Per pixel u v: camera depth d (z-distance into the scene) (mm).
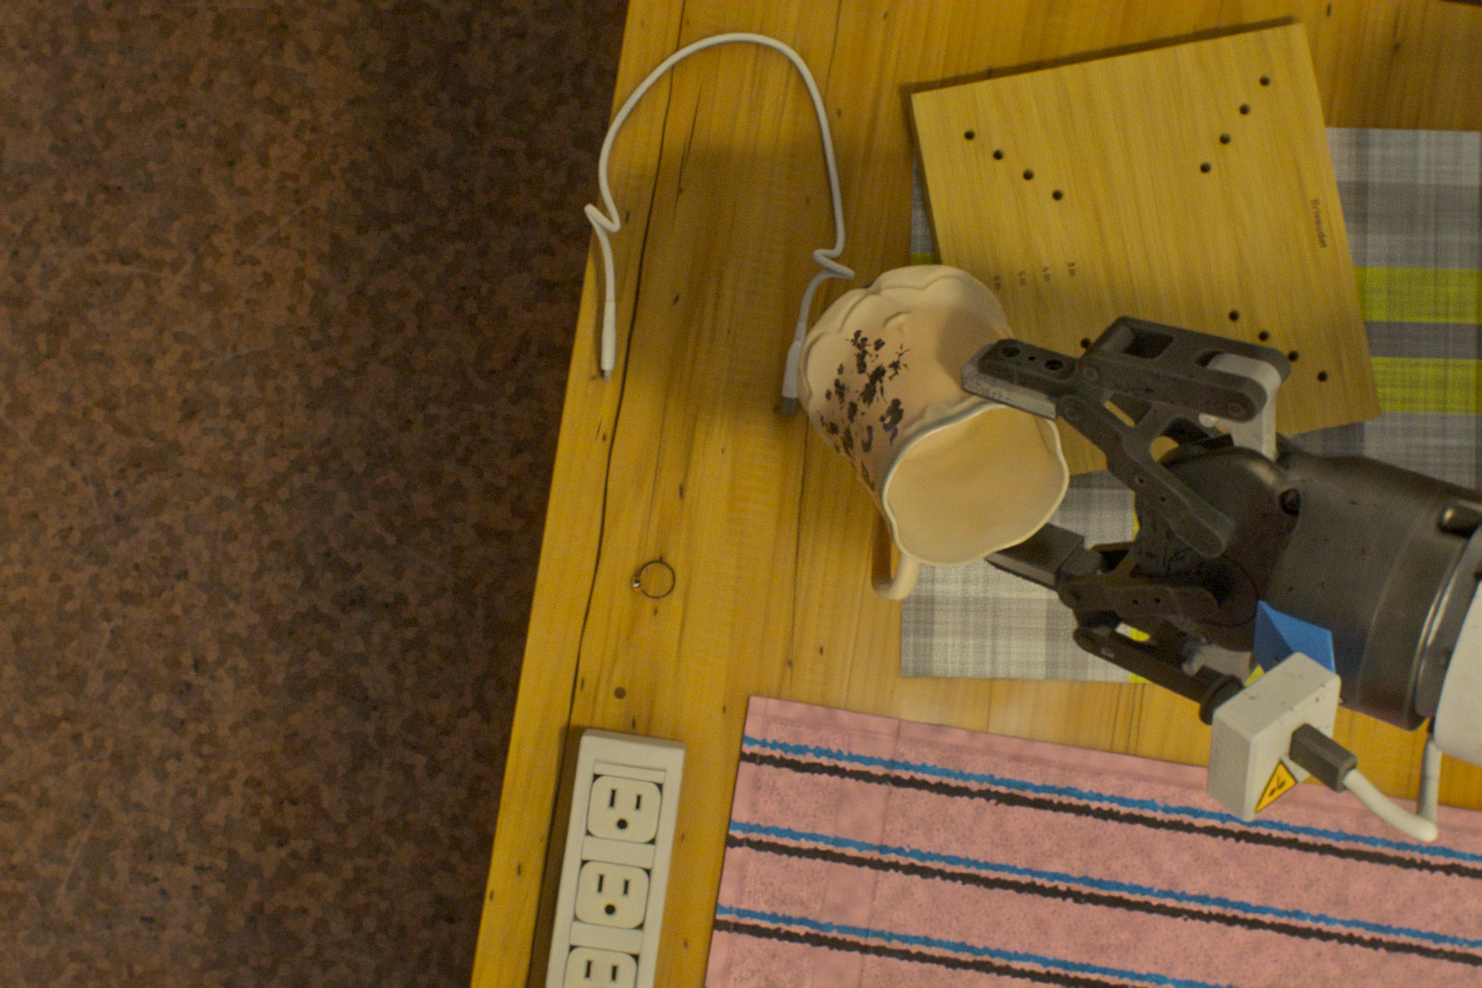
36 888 1605
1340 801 870
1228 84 864
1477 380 880
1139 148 863
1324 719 483
